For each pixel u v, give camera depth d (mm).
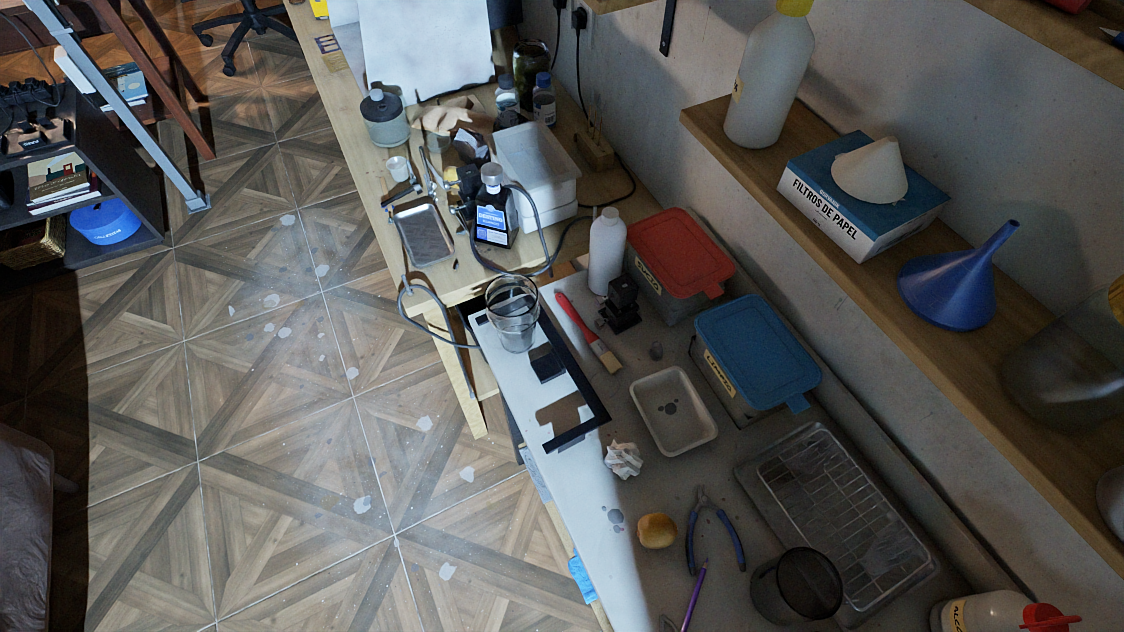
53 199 1826
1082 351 509
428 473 1627
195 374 1804
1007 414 472
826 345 875
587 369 939
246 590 1444
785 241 871
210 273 2045
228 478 1611
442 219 1135
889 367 769
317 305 1968
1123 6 401
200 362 1830
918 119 594
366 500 1580
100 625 1395
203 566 1476
